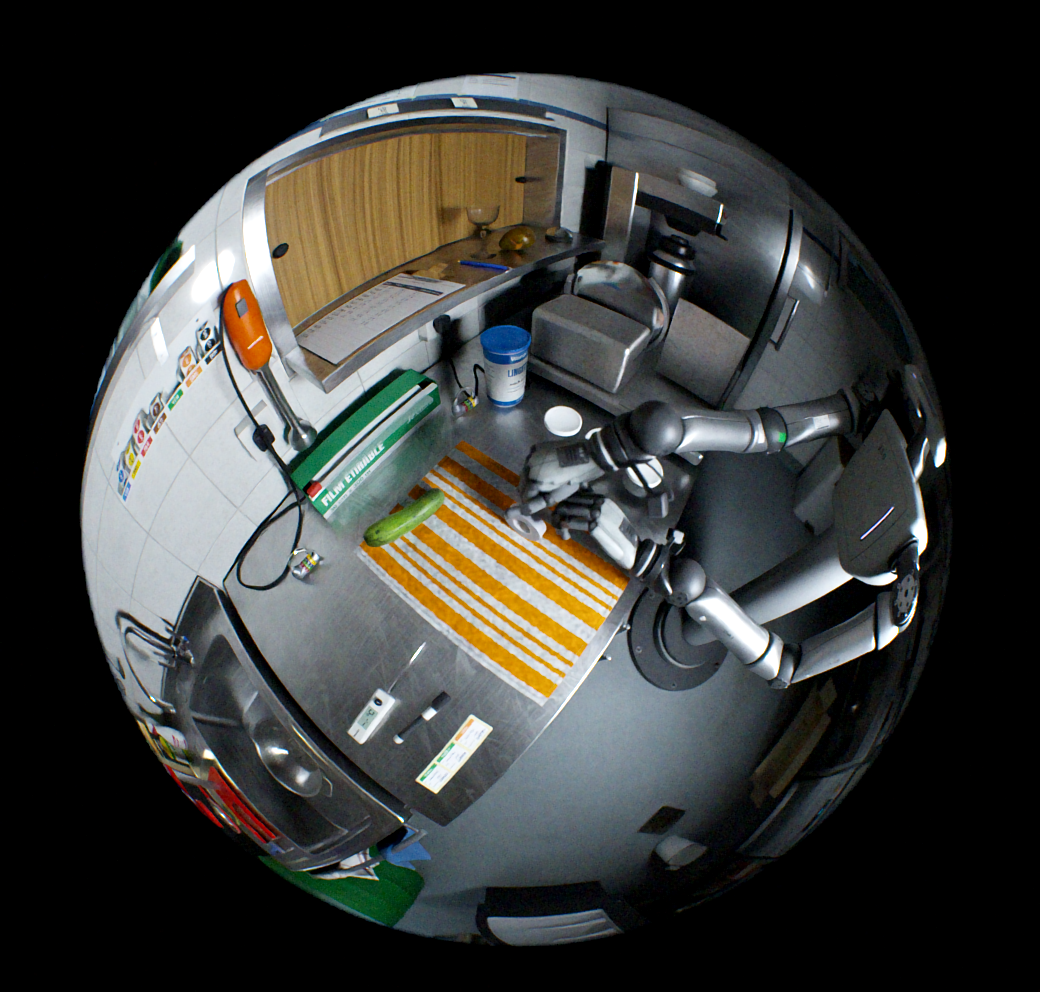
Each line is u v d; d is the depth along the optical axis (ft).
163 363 0.597
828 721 2.635
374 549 1.945
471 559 1.941
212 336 0.799
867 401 1.004
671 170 1.594
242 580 1.782
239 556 1.900
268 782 1.293
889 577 0.801
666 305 1.925
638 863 2.219
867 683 2.491
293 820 0.994
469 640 1.726
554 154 1.651
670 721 3.738
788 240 1.364
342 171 0.810
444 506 2.093
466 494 2.135
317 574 1.861
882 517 0.842
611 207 2.176
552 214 2.501
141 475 0.729
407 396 2.237
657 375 2.500
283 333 1.400
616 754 3.547
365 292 1.822
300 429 1.740
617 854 2.468
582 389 2.412
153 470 0.846
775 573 2.275
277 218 0.790
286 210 0.789
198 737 0.876
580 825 2.927
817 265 1.899
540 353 2.424
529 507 1.534
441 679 1.628
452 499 2.117
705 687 3.946
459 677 1.639
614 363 2.080
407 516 1.909
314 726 1.626
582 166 1.958
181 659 1.112
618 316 2.134
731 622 1.403
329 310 1.756
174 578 1.227
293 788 1.349
